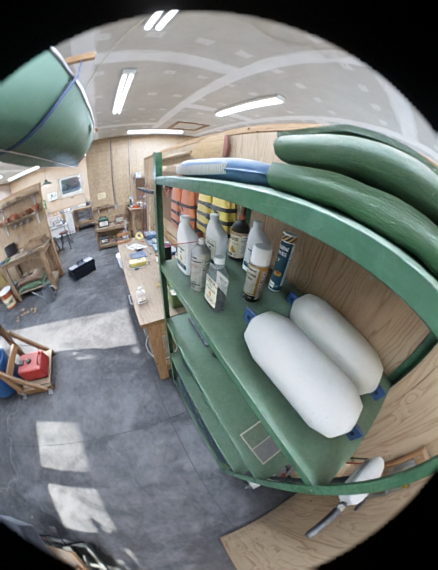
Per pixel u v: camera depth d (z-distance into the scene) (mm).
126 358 1849
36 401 1250
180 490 876
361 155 91
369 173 101
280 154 194
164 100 1213
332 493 119
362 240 104
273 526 412
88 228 5546
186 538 480
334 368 272
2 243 1978
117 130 2239
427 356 191
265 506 701
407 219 77
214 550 355
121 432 1234
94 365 1734
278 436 282
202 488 896
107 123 1712
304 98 681
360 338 322
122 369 1740
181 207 1243
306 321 428
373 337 402
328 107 643
